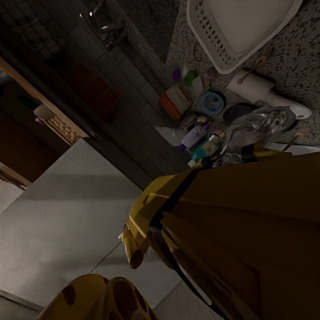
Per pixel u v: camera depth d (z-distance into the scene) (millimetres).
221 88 347
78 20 504
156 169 679
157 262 435
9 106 515
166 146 669
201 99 430
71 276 379
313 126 245
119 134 610
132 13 421
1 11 398
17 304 591
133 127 618
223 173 61
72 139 408
